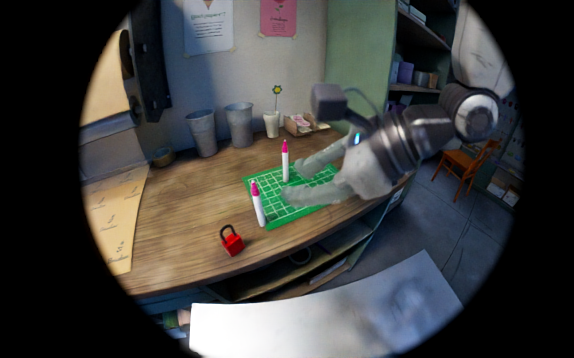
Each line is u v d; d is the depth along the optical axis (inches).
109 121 10.90
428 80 34.57
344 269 36.91
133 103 13.00
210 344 6.06
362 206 17.21
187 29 18.65
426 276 10.26
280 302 9.60
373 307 8.93
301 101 36.37
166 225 13.27
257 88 30.21
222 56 24.08
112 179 17.48
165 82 20.41
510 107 46.44
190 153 25.35
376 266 40.68
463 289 27.65
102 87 8.75
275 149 27.06
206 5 18.06
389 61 20.39
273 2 22.79
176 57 20.06
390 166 5.32
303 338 7.29
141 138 22.18
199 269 10.32
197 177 20.27
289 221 15.44
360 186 5.88
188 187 18.48
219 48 23.02
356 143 6.43
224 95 27.65
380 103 24.25
